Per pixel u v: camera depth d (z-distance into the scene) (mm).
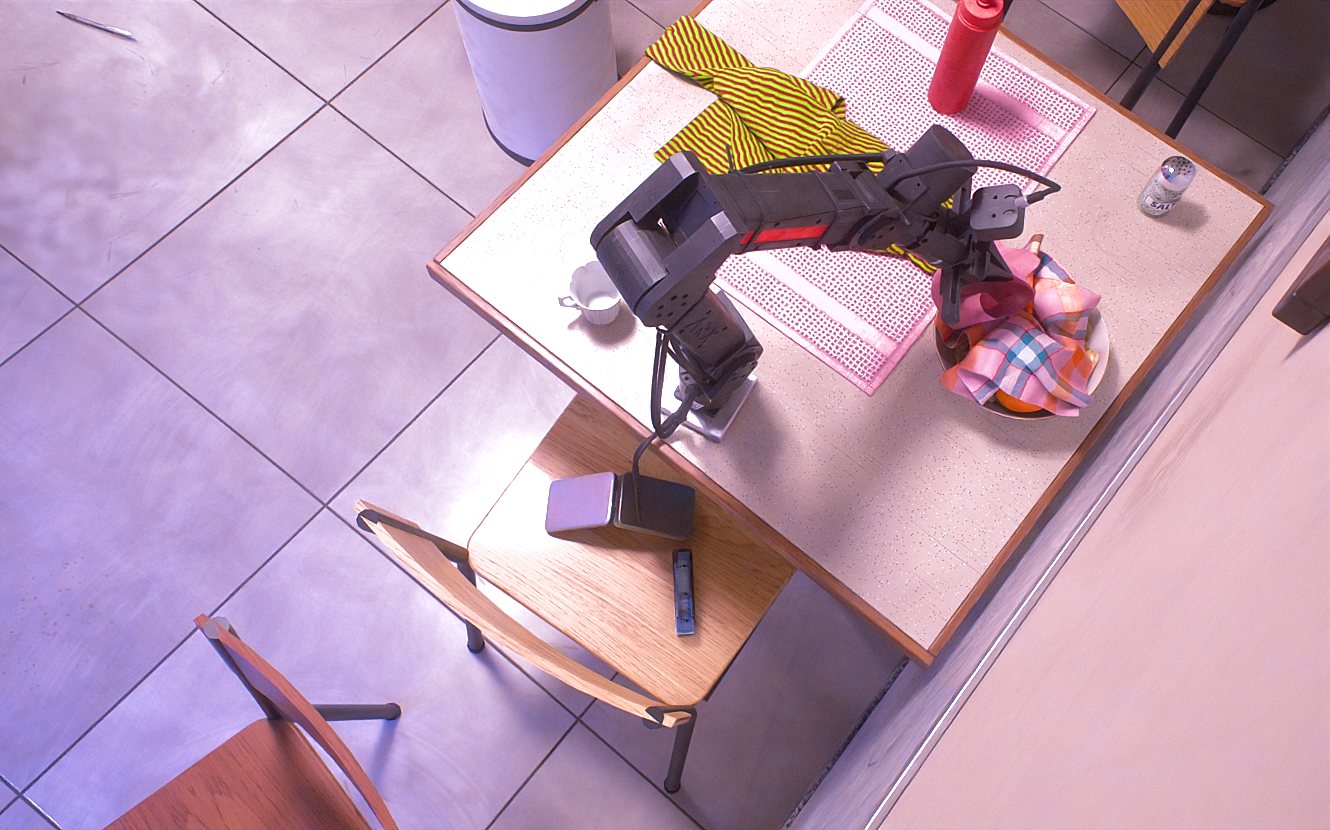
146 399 2071
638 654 1526
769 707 1956
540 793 1887
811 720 1953
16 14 2315
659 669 1521
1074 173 1475
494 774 1892
